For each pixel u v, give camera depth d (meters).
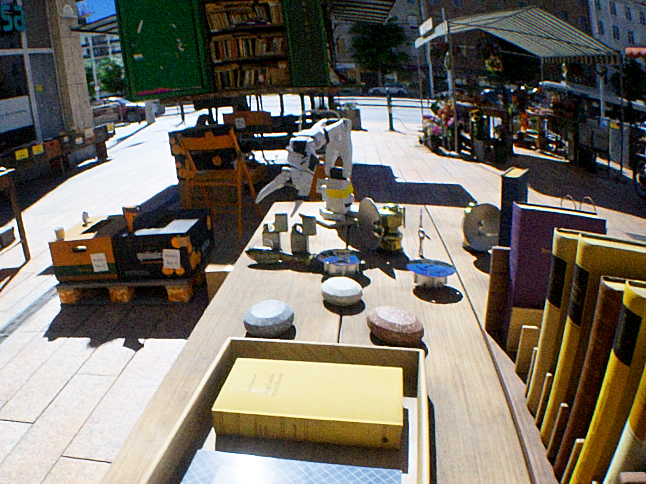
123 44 3.894
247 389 0.561
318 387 0.548
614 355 0.290
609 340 0.321
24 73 8.402
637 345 0.265
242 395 0.553
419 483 0.426
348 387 0.541
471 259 0.935
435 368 0.620
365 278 0.889
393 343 0.669
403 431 0.517
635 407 0.253
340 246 1.050
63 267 2.910
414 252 0.987
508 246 0.737
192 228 2.714
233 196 4.746
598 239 0.351
